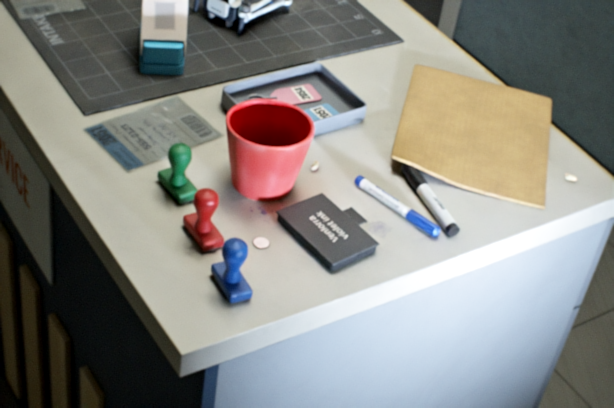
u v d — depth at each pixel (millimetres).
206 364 1226
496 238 1411
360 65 1686
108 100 1525
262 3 1709
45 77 1556
